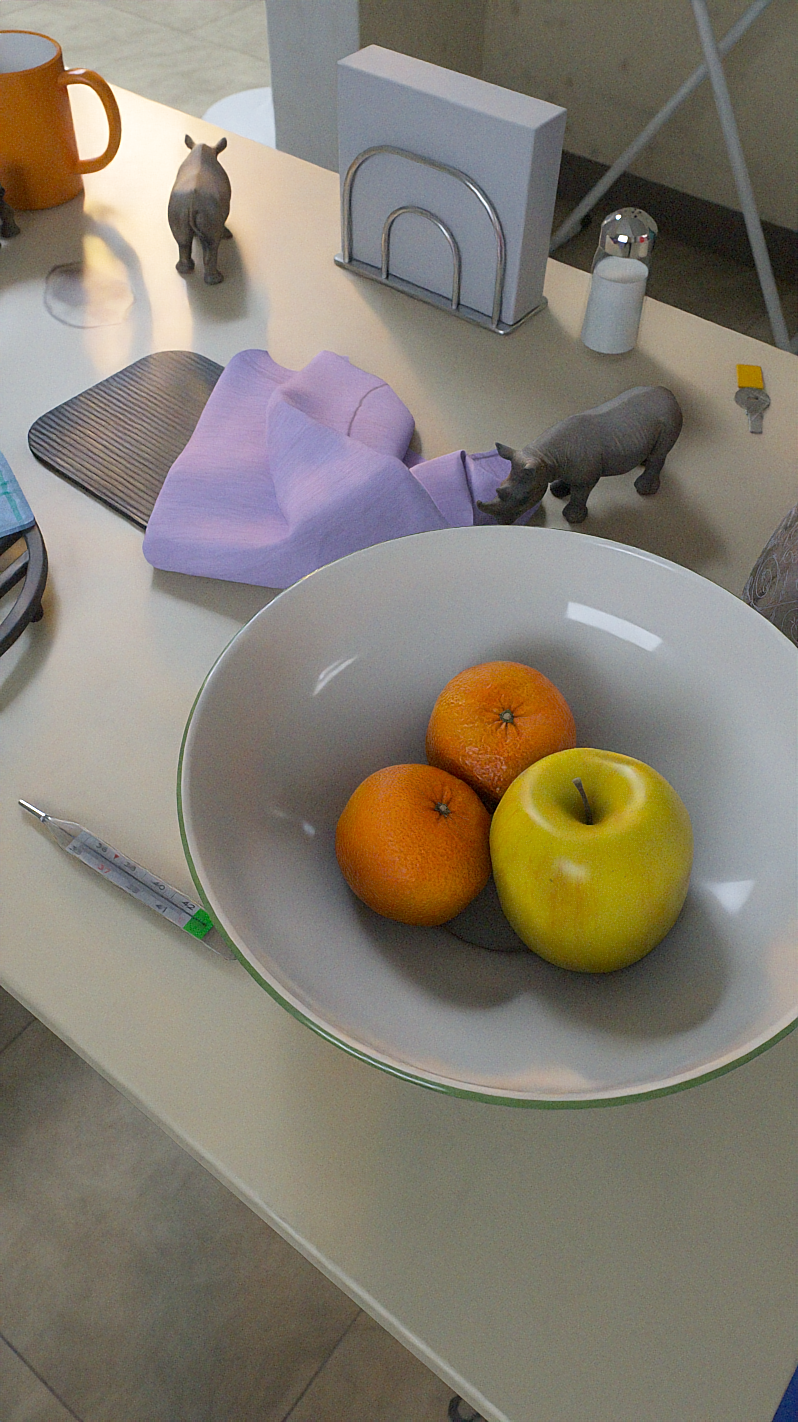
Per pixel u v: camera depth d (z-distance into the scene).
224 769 0.406
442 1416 0.951
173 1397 0.956
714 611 0.443
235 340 0.694
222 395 0.633
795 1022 0.324
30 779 0.477
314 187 0.825
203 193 0.702
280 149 2.218
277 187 0.824
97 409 0.639
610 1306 0.352
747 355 0.696
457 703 0.429
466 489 0.570
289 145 2.196
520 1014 0.384
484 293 0.701
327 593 0.446
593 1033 0.372
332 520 0.532
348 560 0.446
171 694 0.509
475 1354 0.342
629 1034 0.369
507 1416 0.332
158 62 2.769
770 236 2.126
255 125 2.460
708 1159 0.381
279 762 0.432
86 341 0.690
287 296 0.728
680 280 2.156
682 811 0.381
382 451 0.581
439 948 0.410
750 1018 0.349
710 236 2.202
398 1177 0.375
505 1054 0.363
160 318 0.708
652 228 0.631
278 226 0.787
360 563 0.449
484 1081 0.342
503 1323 0.348
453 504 0.566
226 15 2.979
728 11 1.921
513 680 0.432
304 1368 0.972
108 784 0.476
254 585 0.555
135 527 0.581
